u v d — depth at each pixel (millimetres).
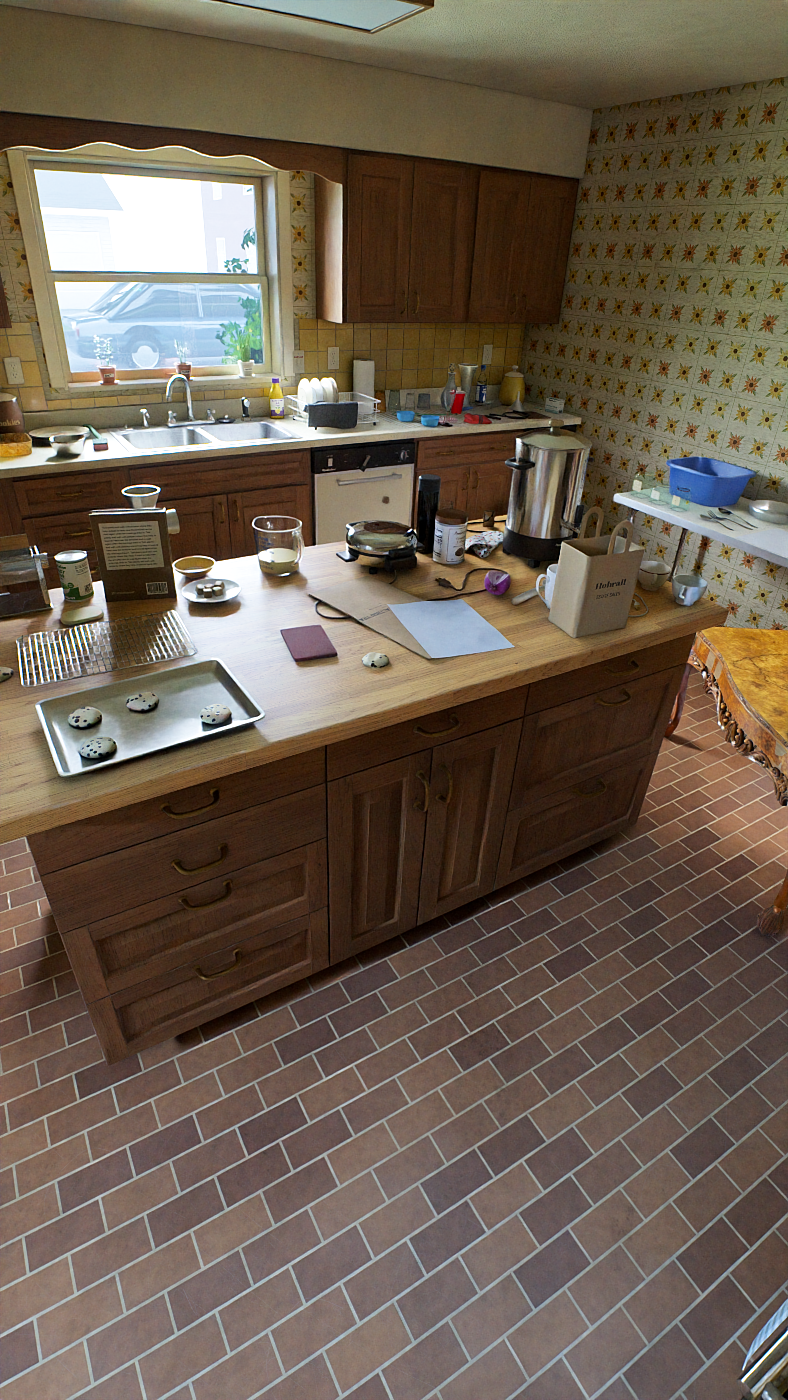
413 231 3398
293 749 1293
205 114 2730
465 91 3176
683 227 3285
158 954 1459
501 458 4039
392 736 1486
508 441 4014
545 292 3946
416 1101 1609
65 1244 1336
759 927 2049
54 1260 1313
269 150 2933
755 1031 1786
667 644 1859
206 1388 1166
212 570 1929
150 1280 1295
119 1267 1310
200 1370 1186
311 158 3029
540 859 2083
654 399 3680
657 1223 1408
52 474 2897
